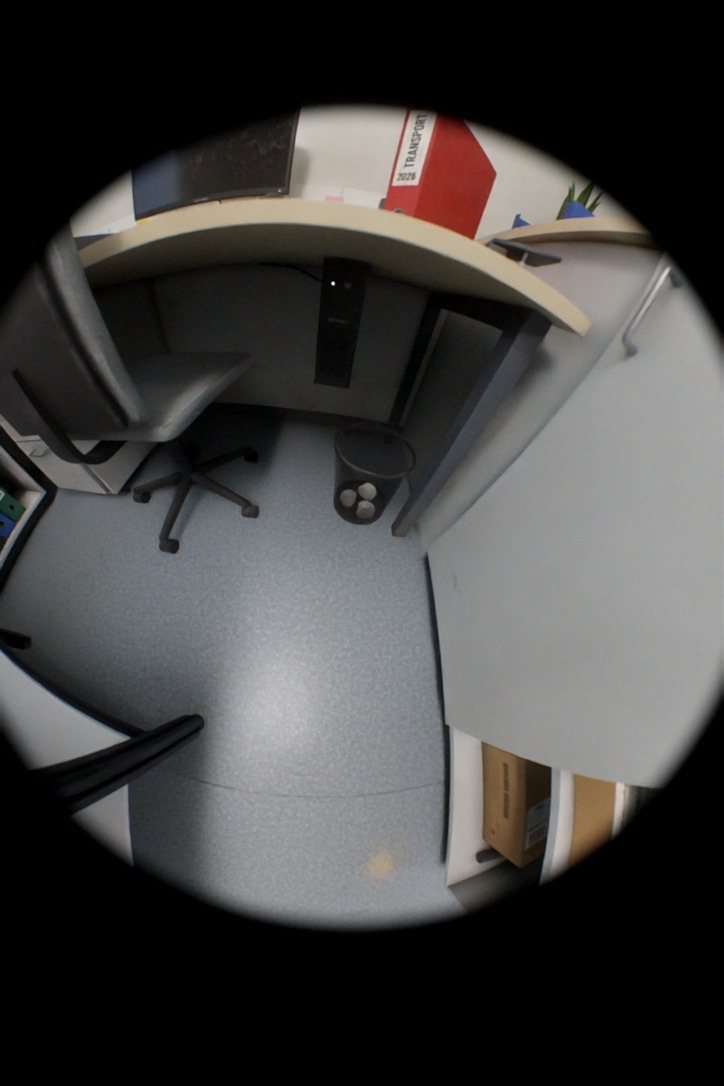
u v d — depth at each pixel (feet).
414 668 1.743
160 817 0.558
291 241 0.615
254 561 2.064
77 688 0.908
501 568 1.148
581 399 0.663
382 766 1.220
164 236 0.312
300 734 1.298
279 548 2.197
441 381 2.253
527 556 0.971
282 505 2.513
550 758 0.479
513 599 1.014
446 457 1.472
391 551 2.423
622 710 0.318
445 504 2.019
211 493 2.419
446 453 1.452
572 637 0.630
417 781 1.152
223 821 0.721
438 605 1.790
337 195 0.965
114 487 1.898
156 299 1.547
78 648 1.105
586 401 0.640
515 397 1.153
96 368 0.476
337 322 1.327
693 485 0.246
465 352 1.731
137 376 1.227
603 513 0.589
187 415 1.039
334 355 1.549
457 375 1.895
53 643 0.998
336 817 0.916
